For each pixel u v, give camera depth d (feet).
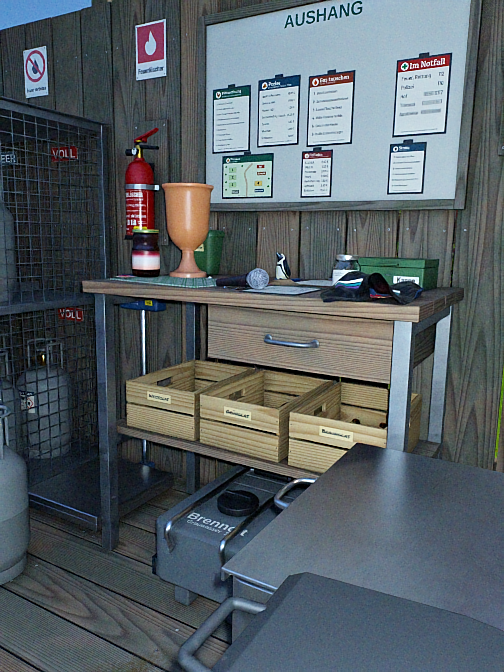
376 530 2.805
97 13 7.272
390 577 2.418
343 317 4.155
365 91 5.611
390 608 1.913
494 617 2.177
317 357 4.310
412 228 5.617
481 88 5.128
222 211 6.624
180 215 5.720
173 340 7.395
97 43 7.341
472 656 1.685
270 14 6.010
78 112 7.685
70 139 7.832
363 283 4.067
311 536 2.736
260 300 4.396
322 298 4.095
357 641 1.758
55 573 5.448
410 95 5.389
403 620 1.849
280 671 1.645
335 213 6.007
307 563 2.509
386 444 4.359
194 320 6.752
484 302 5.368
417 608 1.908
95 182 7.702
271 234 6.434
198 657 4.398
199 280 5.509
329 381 5.794
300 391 6.020
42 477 7.142
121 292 5.135
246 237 6.608
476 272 5.367
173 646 4.510
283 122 6.096
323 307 4.131
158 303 7.035
